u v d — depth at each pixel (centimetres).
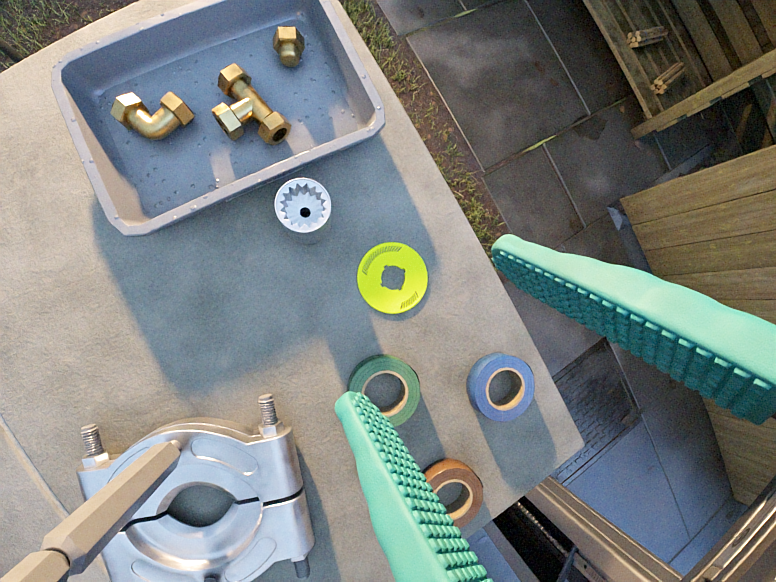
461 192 114.8
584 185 124.6
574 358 122.9
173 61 24.6
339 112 27.1
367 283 27.5
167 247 24.7
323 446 26.9
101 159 22.0
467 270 29.4
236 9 23.7
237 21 24.7
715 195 89.0
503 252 9.5
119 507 14.2
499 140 118.0
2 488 21.8
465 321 29.3
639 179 130.2
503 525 66.0
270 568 25.9
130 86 23.9
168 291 24.7
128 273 24.2
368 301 27.5
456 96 115.0
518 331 30.3
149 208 24.3
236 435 23.5
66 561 10.6
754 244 85.2
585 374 123.8
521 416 30.3
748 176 78.5
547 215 121.2
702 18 118.5
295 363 26.5
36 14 88.1
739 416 5.7
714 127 140.5
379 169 27.9
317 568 26.6
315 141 26.7
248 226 25.9
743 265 90.9
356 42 27.7
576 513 48.8
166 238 24.7
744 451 119.6
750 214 82.6
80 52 20.6
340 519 27.0
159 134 22.8
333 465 27.0
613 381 126.7
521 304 118.7
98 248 23.7
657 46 121.6
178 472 23.0
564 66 124.1
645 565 36.6
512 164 118.7
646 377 130.0
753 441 113.7
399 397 27.7
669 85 116.3
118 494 14.7
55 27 88.9
